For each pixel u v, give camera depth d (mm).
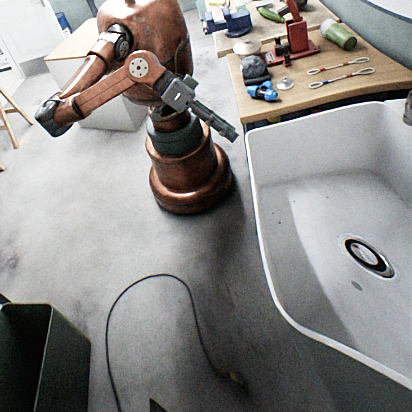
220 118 705
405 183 746
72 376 961
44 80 4243
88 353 1086
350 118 799
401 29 773
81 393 986
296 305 664
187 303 1126
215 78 2691
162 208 1707
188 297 1146
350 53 930
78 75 1020
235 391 912
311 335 449
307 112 1203
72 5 4860
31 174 2505
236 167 1734
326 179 889
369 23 916
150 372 998
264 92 958
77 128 2892
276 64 1100
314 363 500
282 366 918
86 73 1024
